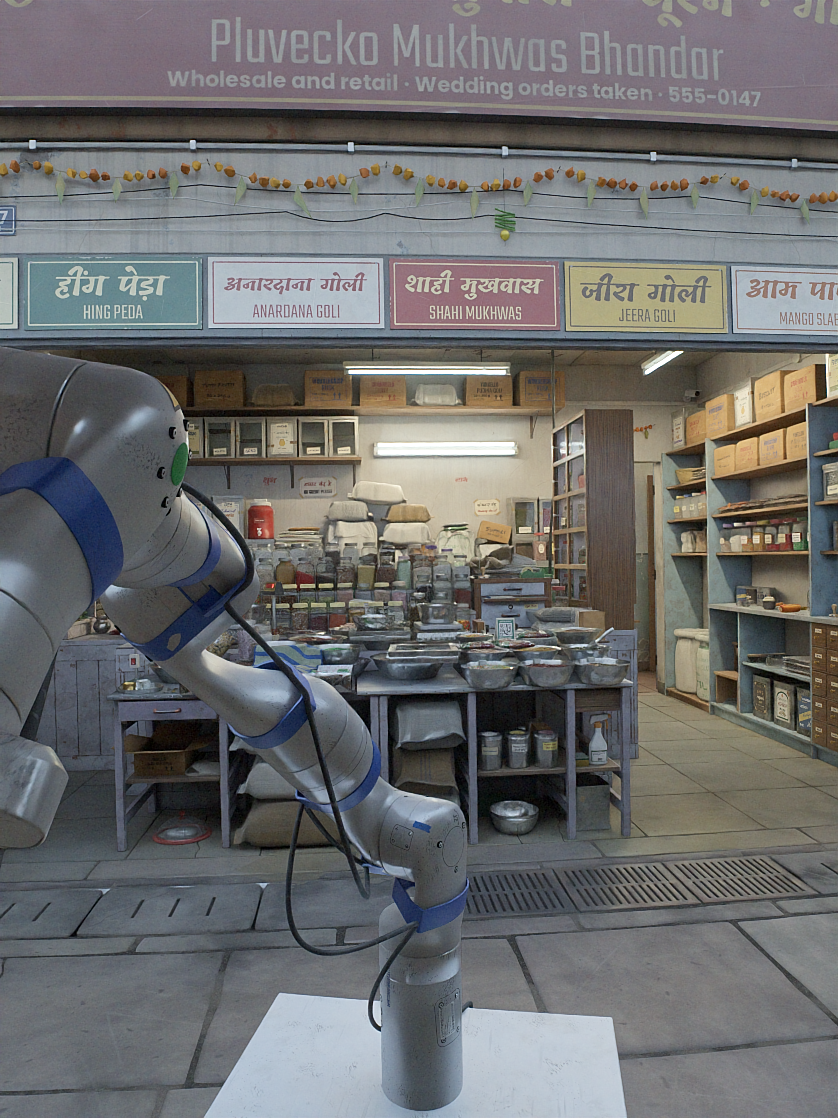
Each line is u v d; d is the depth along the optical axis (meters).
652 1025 1.984
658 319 3.140
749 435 5.644
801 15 3.096
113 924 2.599
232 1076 0.873
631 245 3.141
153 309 2.983
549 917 2.619
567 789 3.351
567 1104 0.818
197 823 3.625
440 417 6.600
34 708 0.276
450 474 6.608
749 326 3.171
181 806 3.826
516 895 2.796
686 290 3.150
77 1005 2.110
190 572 0.471
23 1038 1.953
